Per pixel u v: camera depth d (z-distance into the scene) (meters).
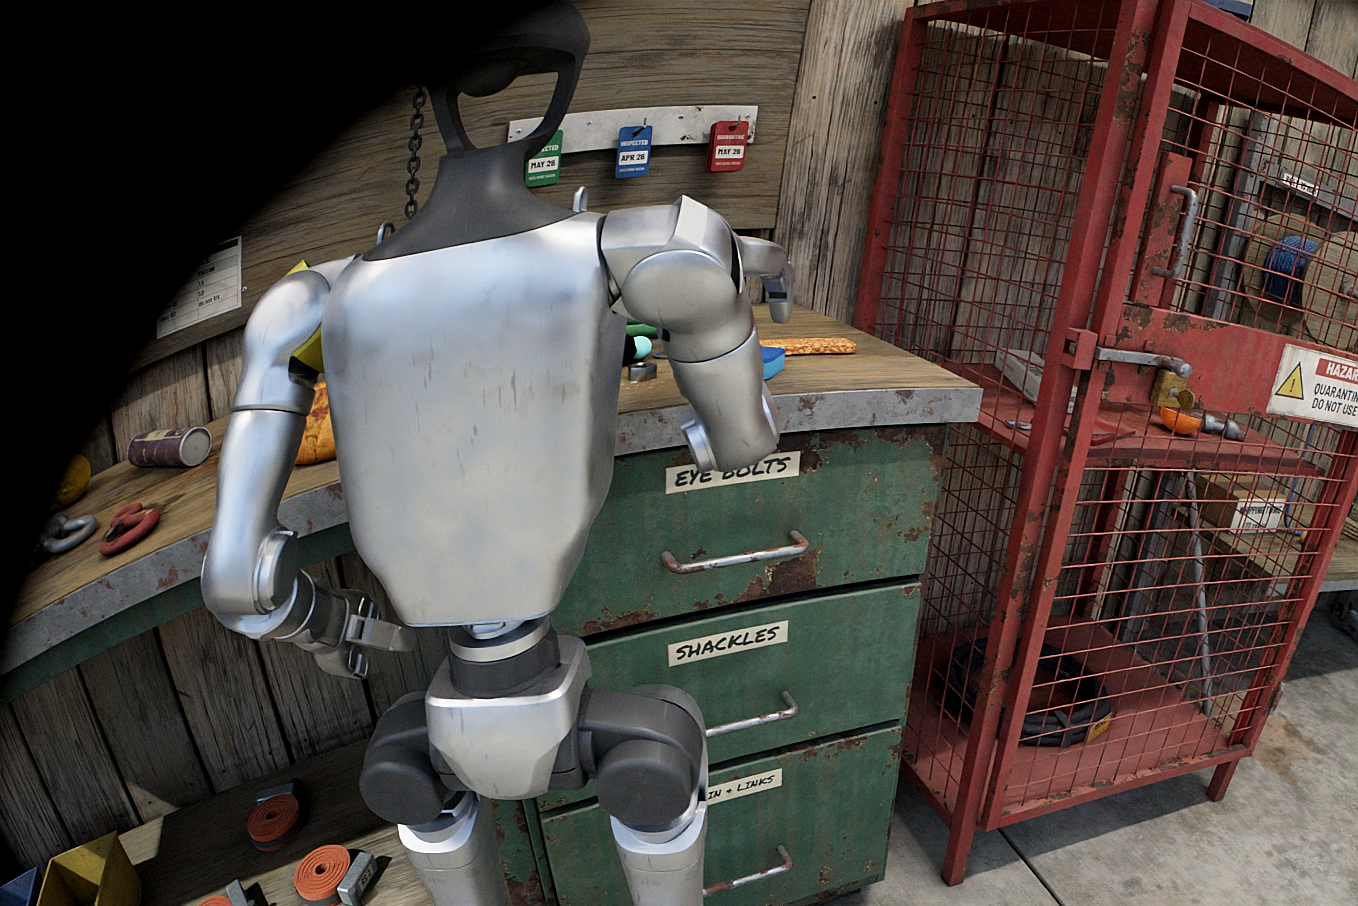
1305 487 2.222
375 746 0.653
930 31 0.907
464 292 0.367
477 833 0.792
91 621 0.489
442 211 0.335
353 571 1.149
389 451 0.431
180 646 1.003
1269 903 1.726
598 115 0.786
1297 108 1.007
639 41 0.719
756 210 1.051
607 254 0.395
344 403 0.397
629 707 0.700
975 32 0.933
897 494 0.978
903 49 0.897
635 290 0.421
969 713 1.714
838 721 1.193
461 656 0.590
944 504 1.728
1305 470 1.345
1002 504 1.804
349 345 0.367
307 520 0.600
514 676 0.612
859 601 1.067
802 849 1.335
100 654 0.889
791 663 1.082
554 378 0.430
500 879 0.895
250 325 0.339
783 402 0.803
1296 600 1.518
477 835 0.793
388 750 0.651
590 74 0.730
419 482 0.455
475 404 0.425
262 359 0.356
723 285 0.438
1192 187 1.307
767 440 0.610
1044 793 1.618
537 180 0.790
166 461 0.635
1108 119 0.700
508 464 0.464
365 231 0.736
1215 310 1.569
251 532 0.409
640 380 0.803
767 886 1.351
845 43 0.879
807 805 1.276
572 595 0.852
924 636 1.921
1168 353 0.976
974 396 0.907
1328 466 2.201
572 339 0.417
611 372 0.488
